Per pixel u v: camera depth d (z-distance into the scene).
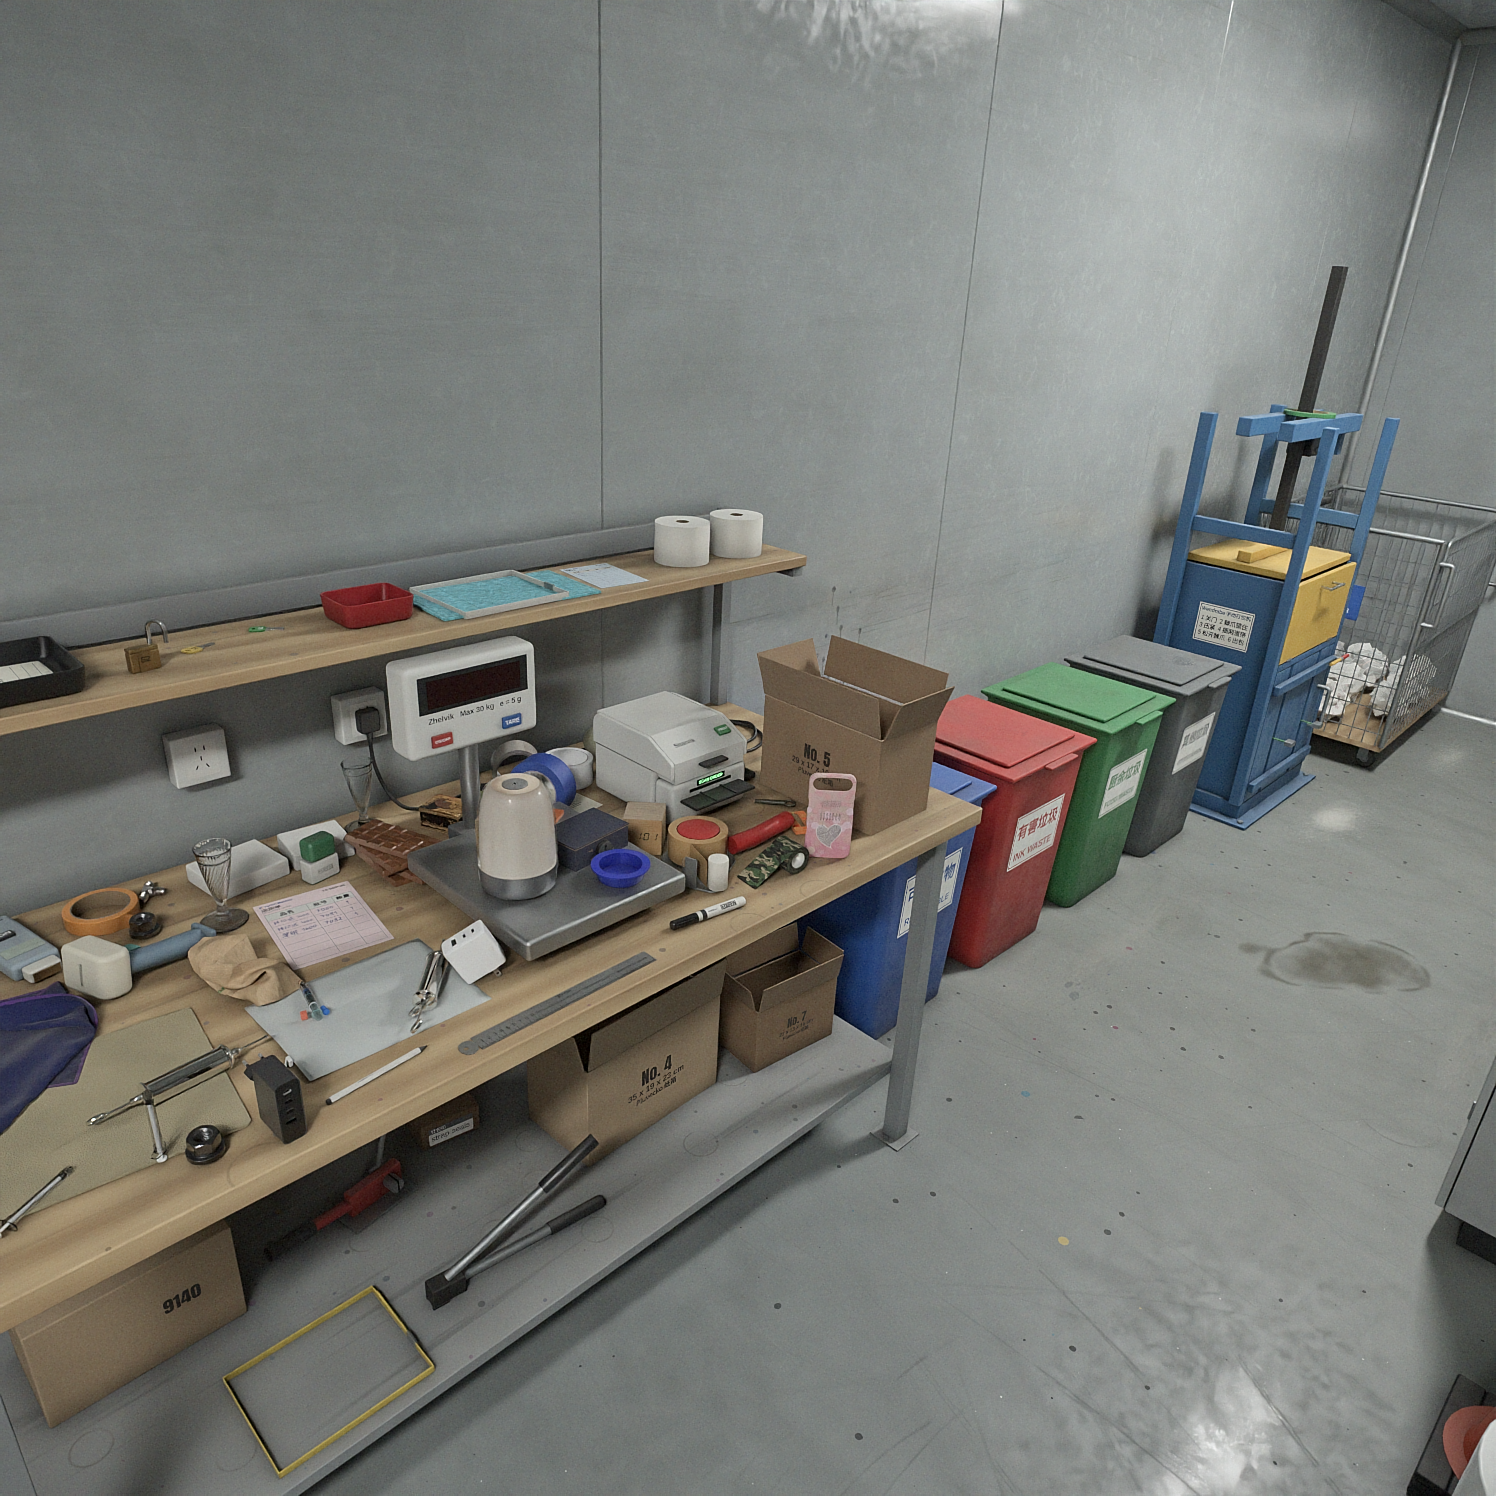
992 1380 1.946
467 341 1.879
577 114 1.885
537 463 2.058
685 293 2.173
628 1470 1.769
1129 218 3.229
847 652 2.172
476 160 1.786
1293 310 4.278
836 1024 2.532
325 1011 1.451
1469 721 5.170
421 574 1.915
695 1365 1.945
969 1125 2.533
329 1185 2.023
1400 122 4.430
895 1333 2.024
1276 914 3.466
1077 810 3.287
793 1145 2.448
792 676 2.017
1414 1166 2.480
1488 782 4.515
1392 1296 2.151
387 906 1.712
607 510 2.211
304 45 1.555
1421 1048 2.876
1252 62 3.441
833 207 2.379
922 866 2.195
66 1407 1.587
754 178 2.201
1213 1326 2.070
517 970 1.576
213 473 1.657
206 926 1.568
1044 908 3.430
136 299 1.511
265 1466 1.550
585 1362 1.940
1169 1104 2.631
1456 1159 2.225
